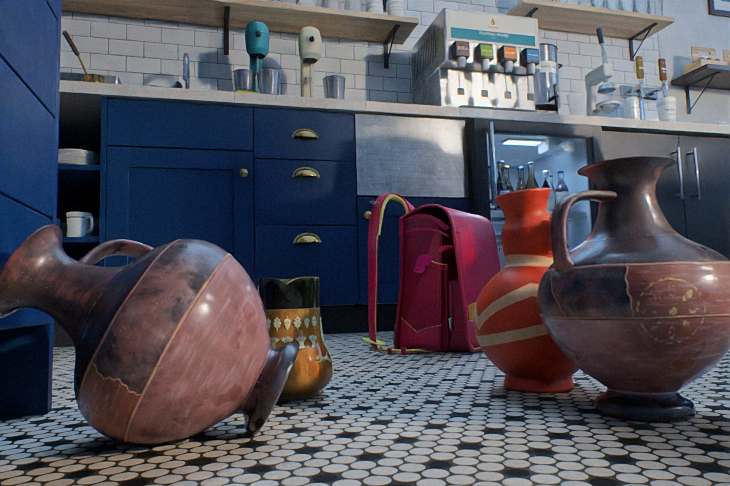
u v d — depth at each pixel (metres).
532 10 3.011
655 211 0.610
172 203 1.956
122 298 0.486
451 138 2.265
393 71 2.965
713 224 2.591
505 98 2.582
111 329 0.474
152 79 2.629
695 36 3.552
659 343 0.536
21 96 0.624
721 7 3.620
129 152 1.928
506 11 3.193
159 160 1.952
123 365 0.467
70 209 2.459
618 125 2.461
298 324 0.761
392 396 0.768
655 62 3.447
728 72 3.276
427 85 2.732
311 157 2.099
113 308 0.484
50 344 0.731
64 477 0.450
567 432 0.545
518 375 0.772
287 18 2.673
